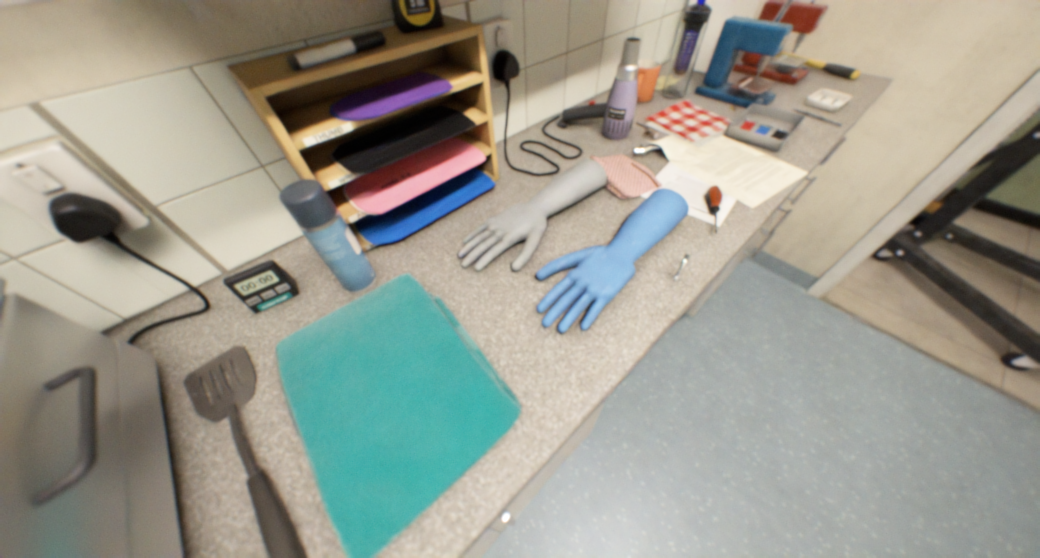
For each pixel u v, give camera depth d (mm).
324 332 496
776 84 1042
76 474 257
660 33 1096
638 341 476
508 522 449
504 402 414
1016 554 959
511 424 402
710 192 662
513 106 843
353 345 475
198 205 522
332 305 544
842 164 1245
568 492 1107
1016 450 1128
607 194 708
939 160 1061
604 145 843
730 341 1441
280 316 534
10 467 248
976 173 1853
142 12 390
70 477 255
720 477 1115
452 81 572
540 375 450
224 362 474
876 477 1095
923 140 1064
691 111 929
